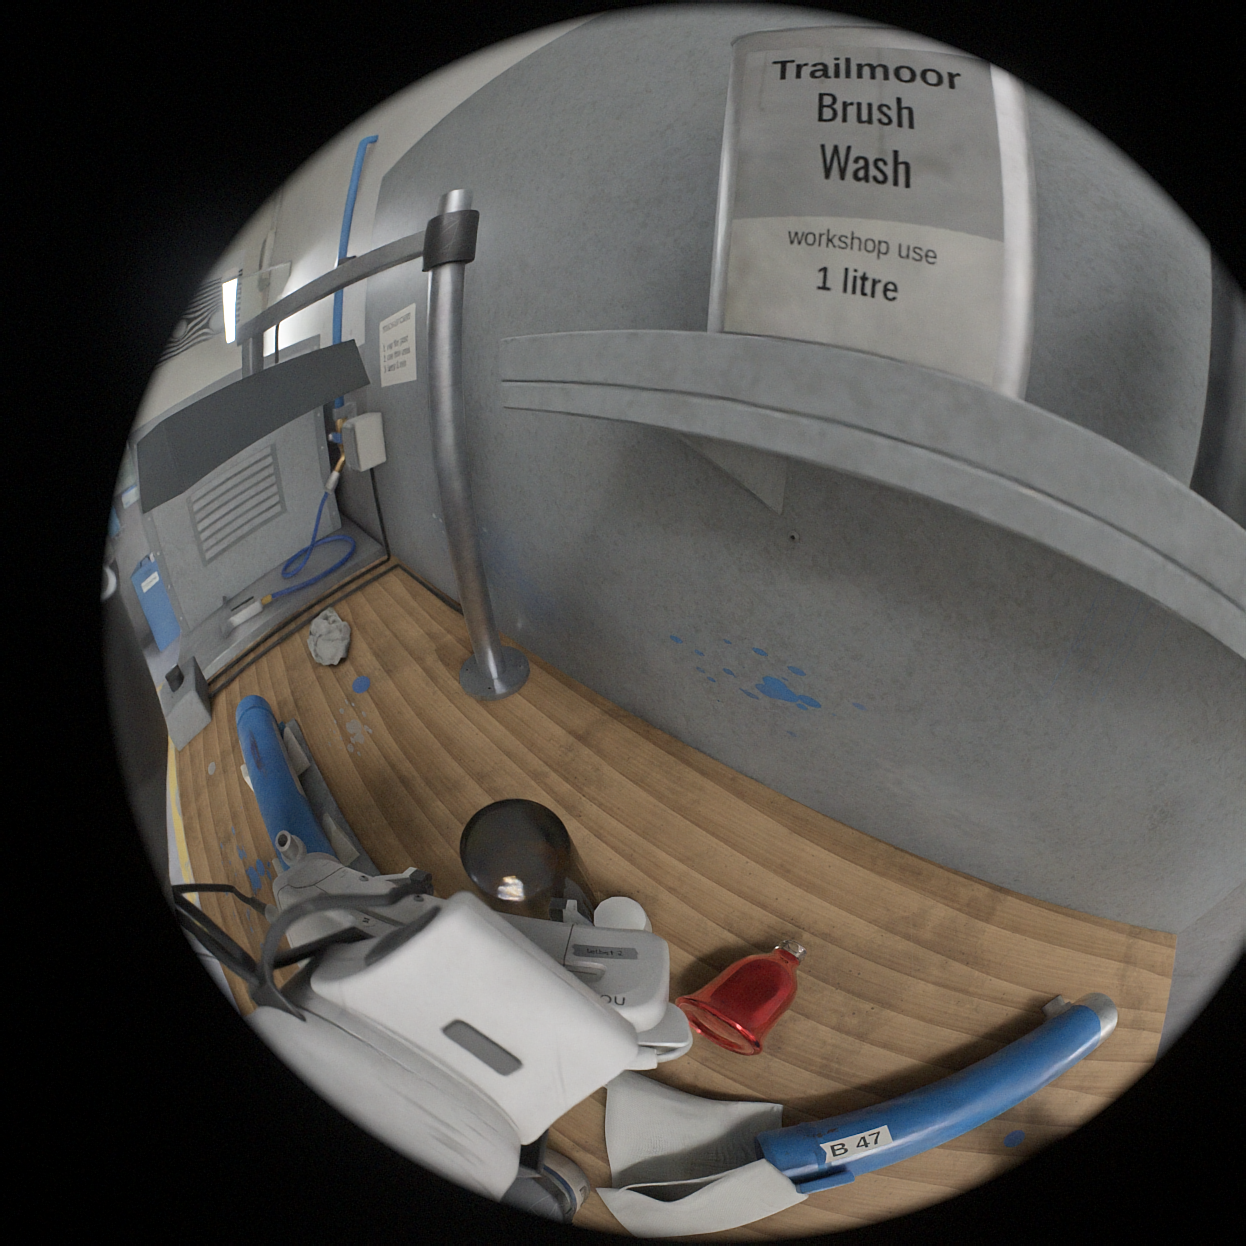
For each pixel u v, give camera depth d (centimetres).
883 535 25.6
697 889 33.0
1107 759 22.4
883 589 27.2
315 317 64.2
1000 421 8.3
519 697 47.9
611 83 14.9
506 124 19.8
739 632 34.9
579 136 19.3
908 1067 19.4
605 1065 7.8
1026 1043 15.8
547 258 27.2
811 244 11.4
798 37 5.2
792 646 32.9
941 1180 8.8
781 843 36.8
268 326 21.7
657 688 43.4
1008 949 26.5
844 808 37.8
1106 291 11.6
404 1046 5.5
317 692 43.4
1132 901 23.7
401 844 31.5
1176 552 6.8
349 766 36.5
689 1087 19.2
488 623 45.2
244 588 59.8
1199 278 6.8
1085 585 19.8
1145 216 7.0
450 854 32.1
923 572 25.3
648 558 36.3
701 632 37.0
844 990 25.9
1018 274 8.8
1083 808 24.7
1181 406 11.9
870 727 32.4
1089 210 9.2
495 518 45.8
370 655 50.2
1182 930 20.8
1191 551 6.4
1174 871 20.1
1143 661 18.8
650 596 38.2
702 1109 15.9
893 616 27.6
